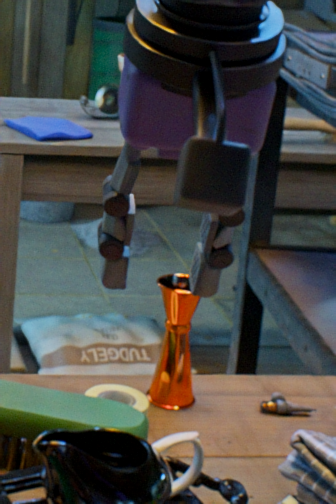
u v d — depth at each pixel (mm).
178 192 372
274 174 1769
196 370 2227
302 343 1437
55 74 4590
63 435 623
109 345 2153
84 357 2125
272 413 913
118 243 497
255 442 861
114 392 894
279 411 908
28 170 1925
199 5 417
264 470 817
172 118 444
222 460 828
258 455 841
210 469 813
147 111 443
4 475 662
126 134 452
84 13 4542
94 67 4323
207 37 415
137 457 654
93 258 3697
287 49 1522
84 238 3898
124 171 477
